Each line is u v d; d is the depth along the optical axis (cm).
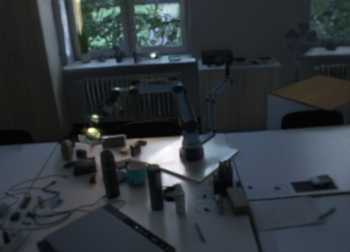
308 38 383.6
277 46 428.2
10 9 371.3
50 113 416.5
